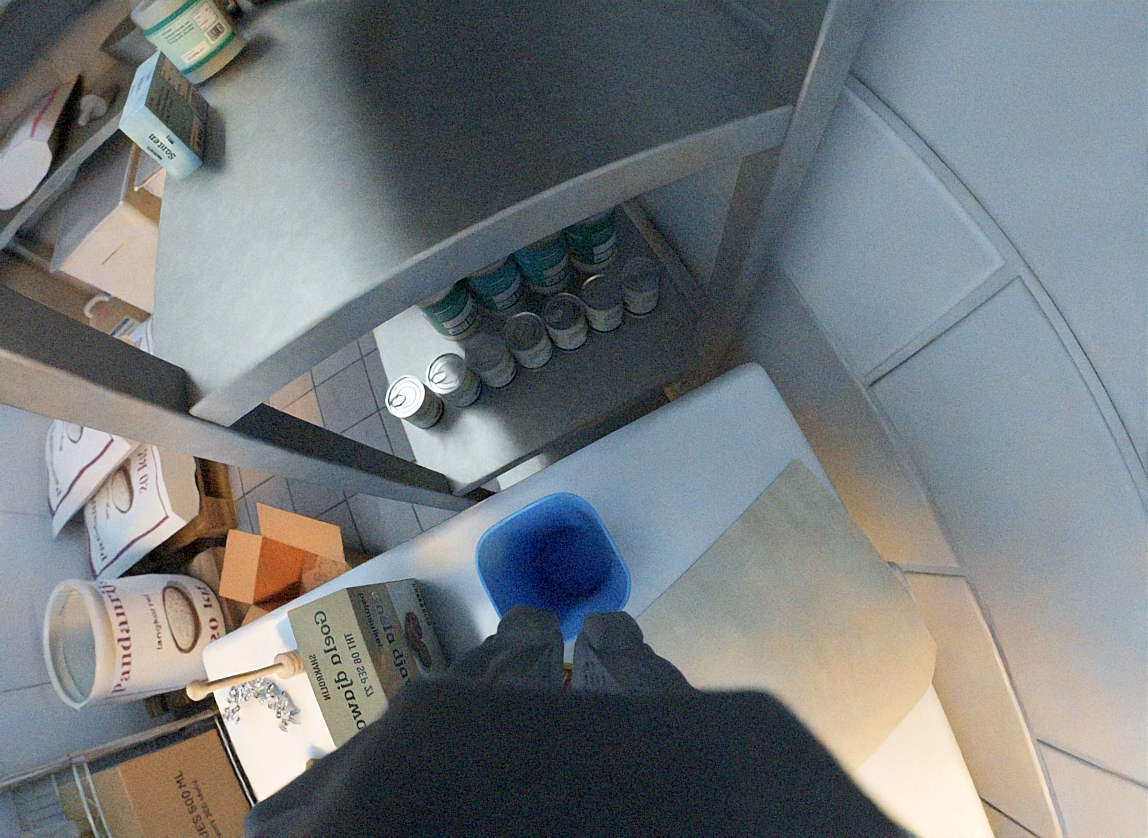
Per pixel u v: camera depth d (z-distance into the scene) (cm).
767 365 54.1
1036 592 24.3
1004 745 32.1
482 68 22.9
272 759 26.1
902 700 25.2
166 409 16.8
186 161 22.4
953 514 31.5
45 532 84.7
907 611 27.5
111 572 92.0
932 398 29.1
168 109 19.9
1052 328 17.3
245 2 32.3
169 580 87.1
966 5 12.2
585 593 28.3
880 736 24.8
